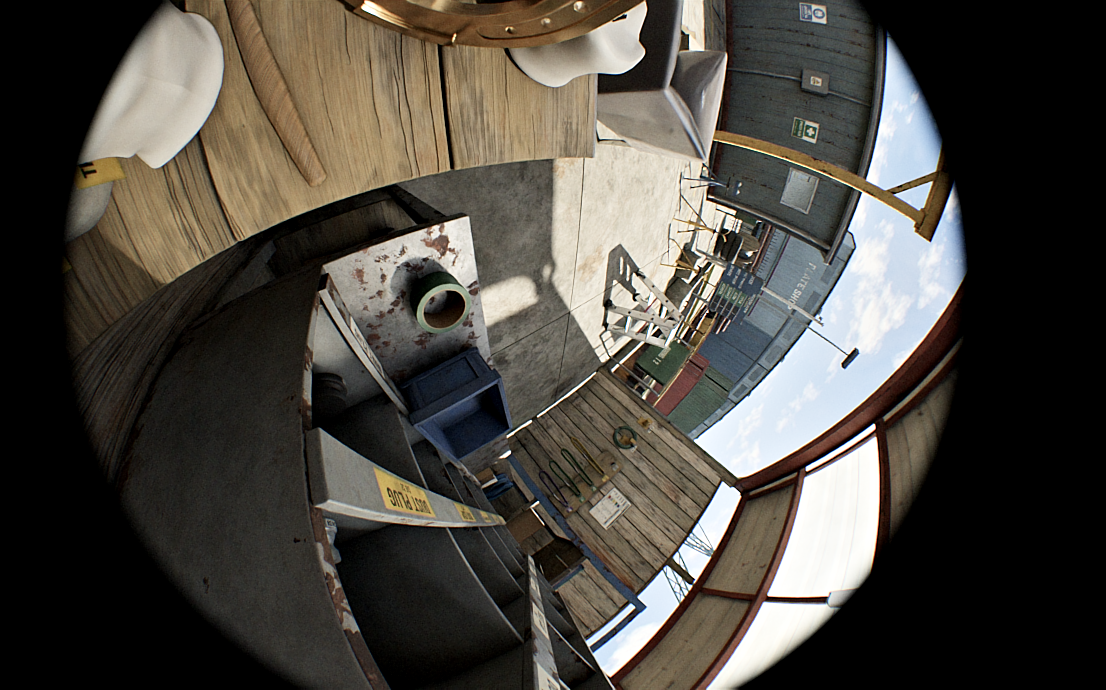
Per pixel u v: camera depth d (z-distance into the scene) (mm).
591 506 1951
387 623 93
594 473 2249
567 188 1391
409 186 887
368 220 672
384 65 87
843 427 639
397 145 117
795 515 654
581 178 1416
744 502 1455
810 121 1272
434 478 456
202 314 215
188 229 57
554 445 2626
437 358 492
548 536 1727
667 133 722
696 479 1913
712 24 1300
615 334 3231
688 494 1796
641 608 426
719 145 2696
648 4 367
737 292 3641
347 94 85
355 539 179
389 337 398
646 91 501
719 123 2470
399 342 416
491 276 1389
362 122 98
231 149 59
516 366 2044
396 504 131
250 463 69
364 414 348
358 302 334
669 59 409
